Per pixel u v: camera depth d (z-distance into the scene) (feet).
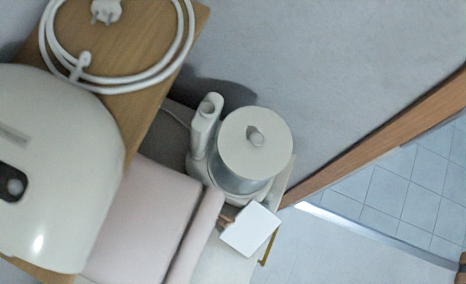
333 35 1.588
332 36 1.597
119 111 1.360
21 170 0.955
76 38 1.420
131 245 1.521
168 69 1.415
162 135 2.577
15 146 0.974
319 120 2.342
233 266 2.391
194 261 1.549
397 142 2.114
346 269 5.109
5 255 1.145
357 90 1.886
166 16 1.507
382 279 5.137
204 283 2.332
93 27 1.445
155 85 1.411
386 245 5.298
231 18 1.762
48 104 1.042
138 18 1.486
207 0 1.704
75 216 1.024
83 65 1.376
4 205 0.922
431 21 1.276
